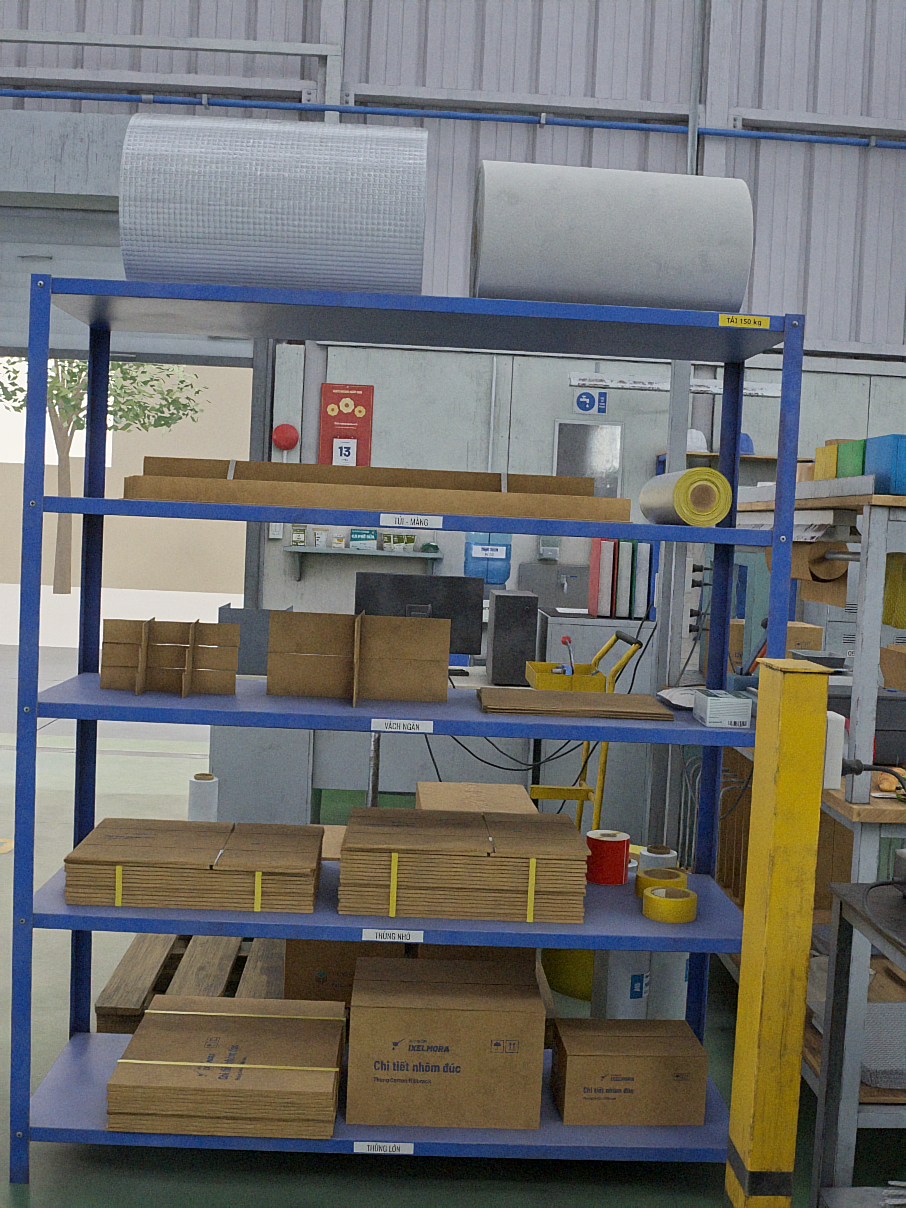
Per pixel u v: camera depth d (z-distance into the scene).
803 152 7.672
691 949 2.596
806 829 2.117
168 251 2.551
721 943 2.598
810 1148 2.889
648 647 5.171
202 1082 2.596
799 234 7.699
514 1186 2.667
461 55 7.564
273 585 7.531
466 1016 2.654
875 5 7.646
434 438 7.489
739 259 2.602
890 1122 2.640
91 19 7.470
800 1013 2.134
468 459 7.504
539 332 2.703
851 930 2.290
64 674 10.610
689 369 4.556
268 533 7.514
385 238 2.541
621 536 2.544
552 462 7.523
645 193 2.600
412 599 5.164
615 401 7.517
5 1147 2.712
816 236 7.702
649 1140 2.644
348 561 7.540
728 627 3.029
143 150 2.513
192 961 3.503
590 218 2.572
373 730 2.547
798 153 7.670
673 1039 2.795
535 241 2.568
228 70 7.521
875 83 7.664
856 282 7.756
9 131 6.912
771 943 2.126
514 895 2.648
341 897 2.642
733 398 3.032
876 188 7.699
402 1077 2.656
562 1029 2.826
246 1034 2.854
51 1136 2.568
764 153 7.663
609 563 5.208
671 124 7.632
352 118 7.560
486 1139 2.618
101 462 2.985
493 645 5.097
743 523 3.724
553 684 4.271
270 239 2.538
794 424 2.541
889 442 2.607
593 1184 2.689
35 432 2.486
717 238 2.591
